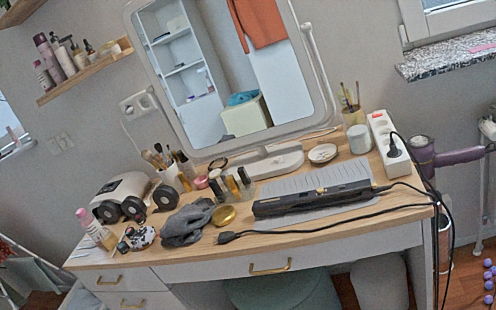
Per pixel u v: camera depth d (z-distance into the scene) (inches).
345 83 36.15
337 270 52.83
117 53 35.21
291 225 26.44
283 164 33.96
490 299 34.72
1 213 64.95
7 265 63.05
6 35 39.04
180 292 34.52
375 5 30.95
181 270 30.33
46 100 38.16
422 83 34.40
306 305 35.66
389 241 24.05
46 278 59.57
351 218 23.87
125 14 31.15
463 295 38.66
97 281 33.62
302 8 32.50
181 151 40.80
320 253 25.84
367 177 27.53
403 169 25.43
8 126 49.33
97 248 35.51
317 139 37.65
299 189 30.35
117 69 39.63
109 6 35.18
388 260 39.57
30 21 37.41
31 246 69.76
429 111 36.00
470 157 27.48
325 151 34.17
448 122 36.24
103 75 40.40
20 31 38.42
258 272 26.44
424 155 29.34
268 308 34.34
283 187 31.74
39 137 48.55
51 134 47.65
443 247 25.85
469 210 42.64
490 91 33.05
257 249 25.99
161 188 35.53
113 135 45.47
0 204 62.86
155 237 32.94
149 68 33.63
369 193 24.56
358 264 41.46
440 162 29.67
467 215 43.19
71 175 51.85
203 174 41.82
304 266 27.03
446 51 31.15
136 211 37.28
